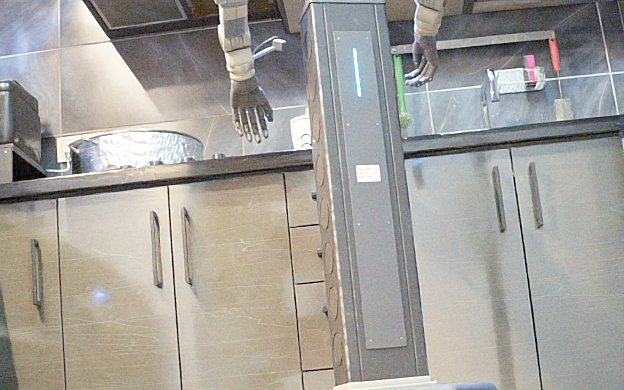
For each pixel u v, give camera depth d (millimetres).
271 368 2390
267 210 2480
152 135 2711
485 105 3018
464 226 2436
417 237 2438
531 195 2442
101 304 2455
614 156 2449
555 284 2387
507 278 2399
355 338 1826
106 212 2509
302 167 2500
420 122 3123
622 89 3102
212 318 2428
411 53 3178
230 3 2070
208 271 2456
